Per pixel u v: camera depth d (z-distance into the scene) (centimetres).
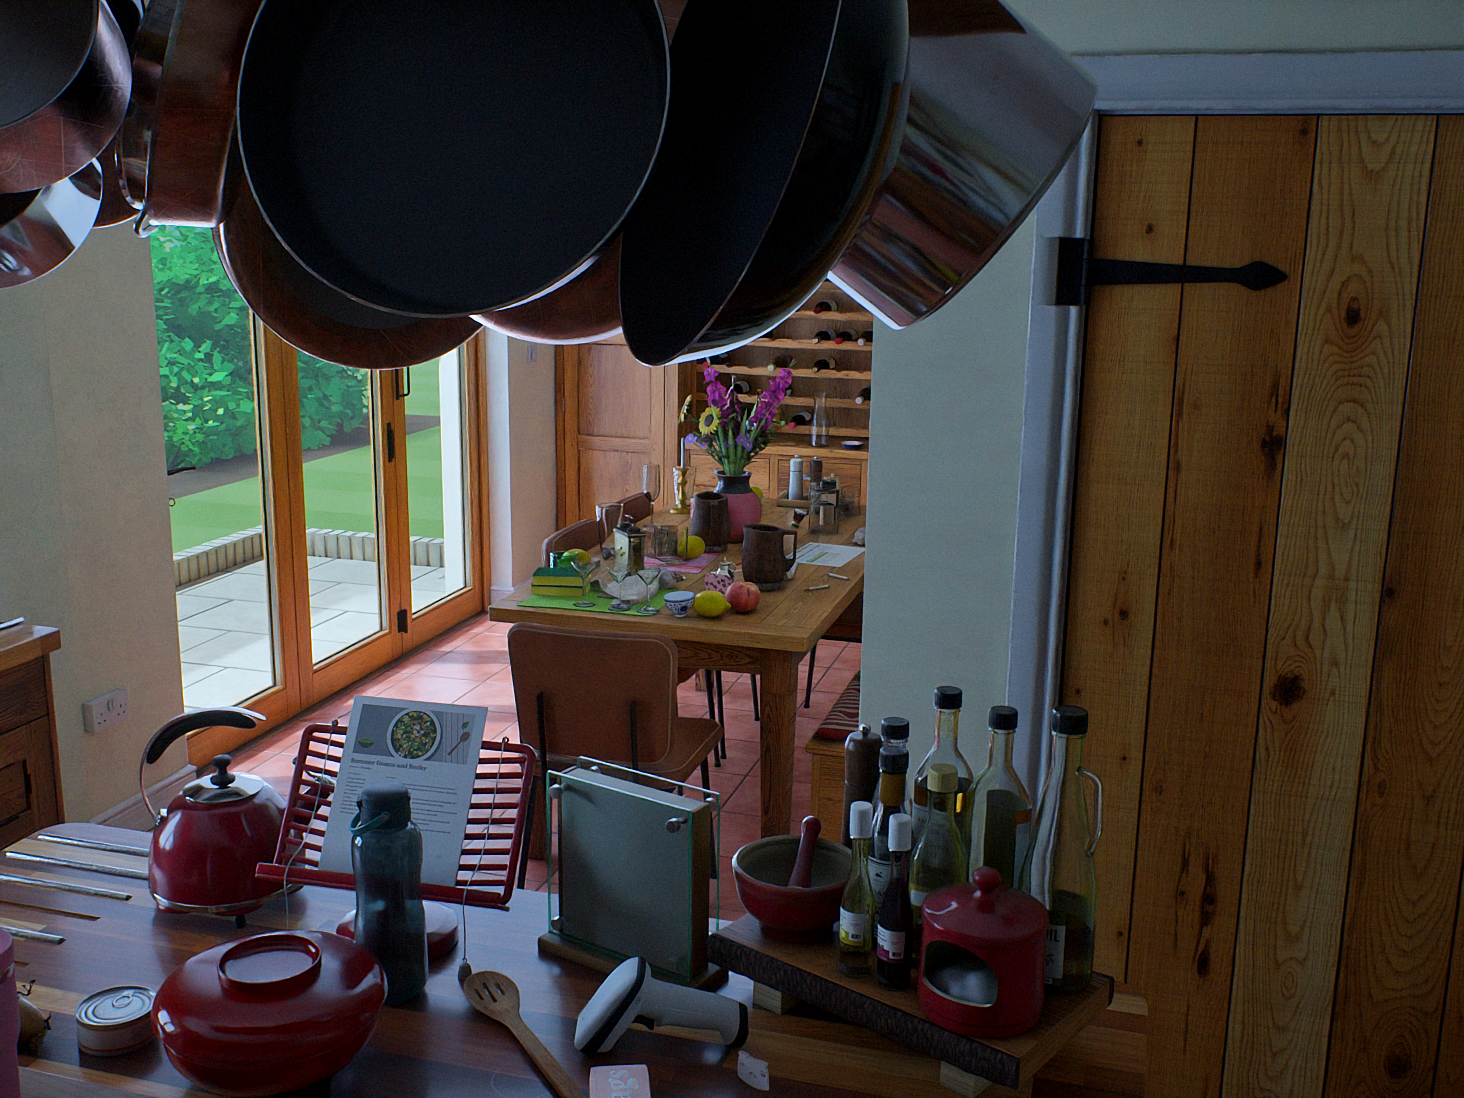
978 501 237.7
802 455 683.0
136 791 431.9
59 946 182.5
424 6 101.9
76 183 126.9
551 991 173.7
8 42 114.3
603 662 352.9
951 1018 151.7
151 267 420.4
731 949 169.9
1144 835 241.6
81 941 183.8
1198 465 226.8
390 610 594.8
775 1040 164.1
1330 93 209.8
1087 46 218.6
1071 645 238.4
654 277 106.9
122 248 408.2
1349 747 229.3
